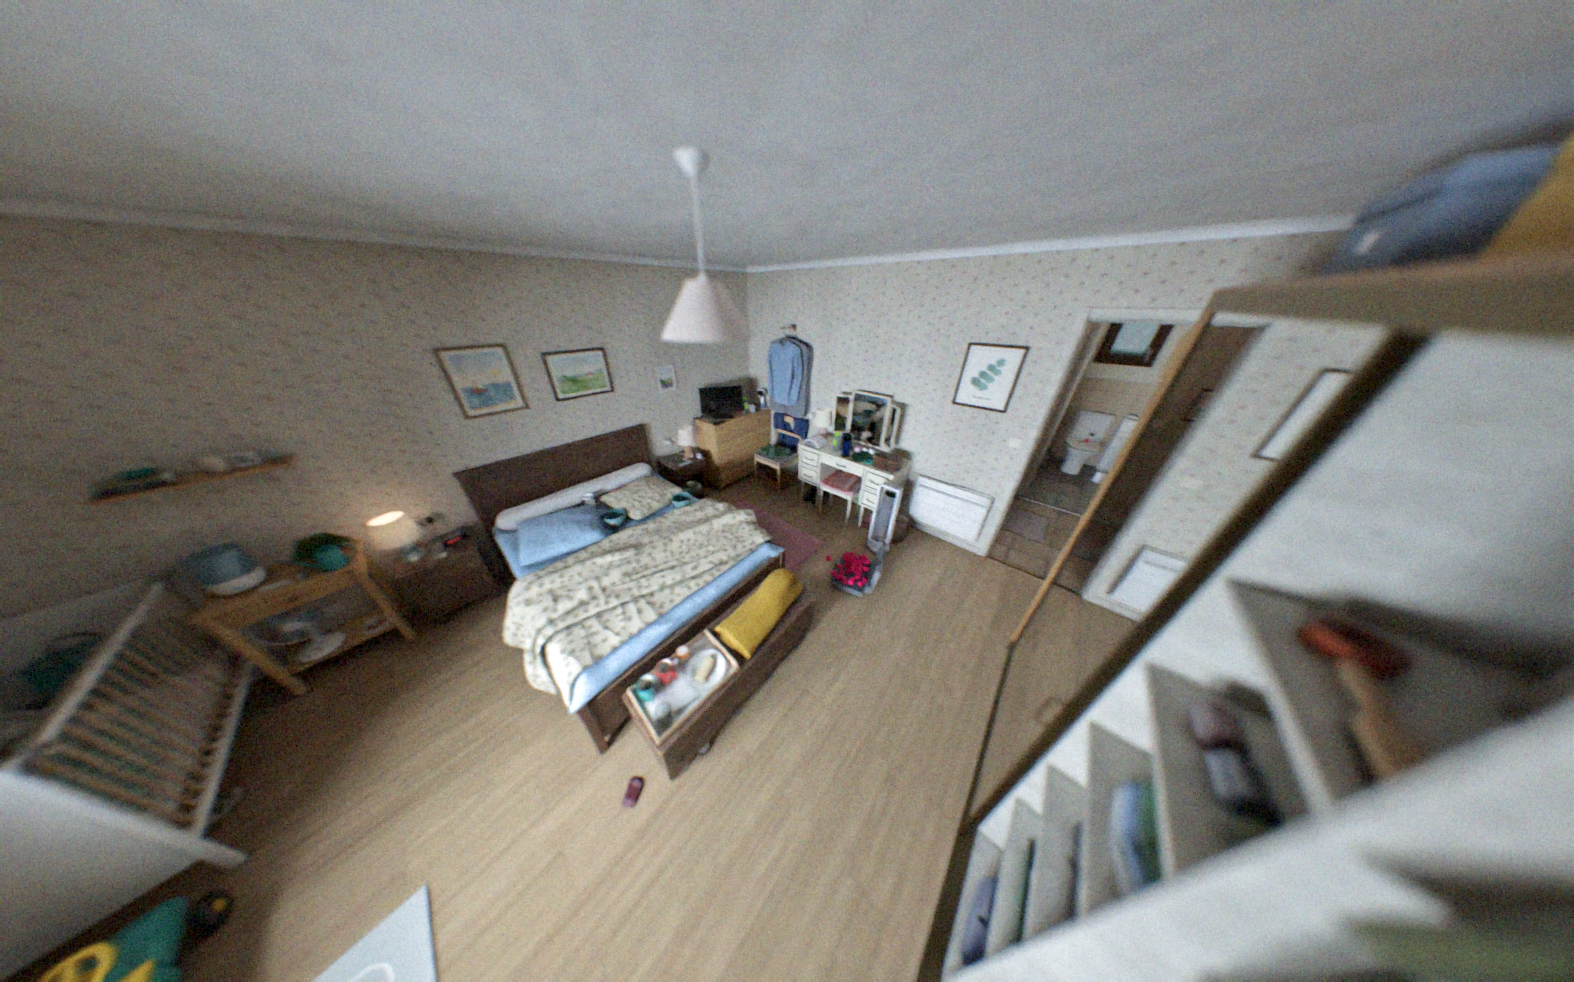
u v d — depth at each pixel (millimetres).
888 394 3143
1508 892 286
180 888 1335
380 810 1540
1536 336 283
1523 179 585
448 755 1726
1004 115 672
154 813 1250
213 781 1433
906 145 804
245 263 1596
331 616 2032
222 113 672
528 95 610
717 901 1309
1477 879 295
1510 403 432
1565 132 734
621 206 1336
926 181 1046
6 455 1360
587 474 3136
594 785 1621
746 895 1323
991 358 2486
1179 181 1041
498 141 789
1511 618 482
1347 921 301
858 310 3050
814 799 1578
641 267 2918
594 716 1610
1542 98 611
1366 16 437
